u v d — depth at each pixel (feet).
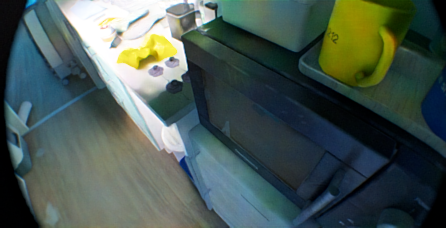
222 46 0.965
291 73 0.810
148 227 3.505
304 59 0.807
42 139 4.790
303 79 0.785
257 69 0.842
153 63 1.962
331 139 0.683
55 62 5.390
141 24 2.476
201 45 0.974
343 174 0.713
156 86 1.736
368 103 0.654
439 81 0.540
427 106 0.592
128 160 4.433
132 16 2.568
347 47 0.634
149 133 3.718
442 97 0.516
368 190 0.678
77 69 6.118
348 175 0.716
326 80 0.730
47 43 4.968
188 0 2.462
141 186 4.034
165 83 1.760
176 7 2.073
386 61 0.500
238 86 0.917
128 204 3.781
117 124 5.122
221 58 0.901
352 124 0.642
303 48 0.931
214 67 0.975
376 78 0.541
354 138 0.610
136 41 2.261
